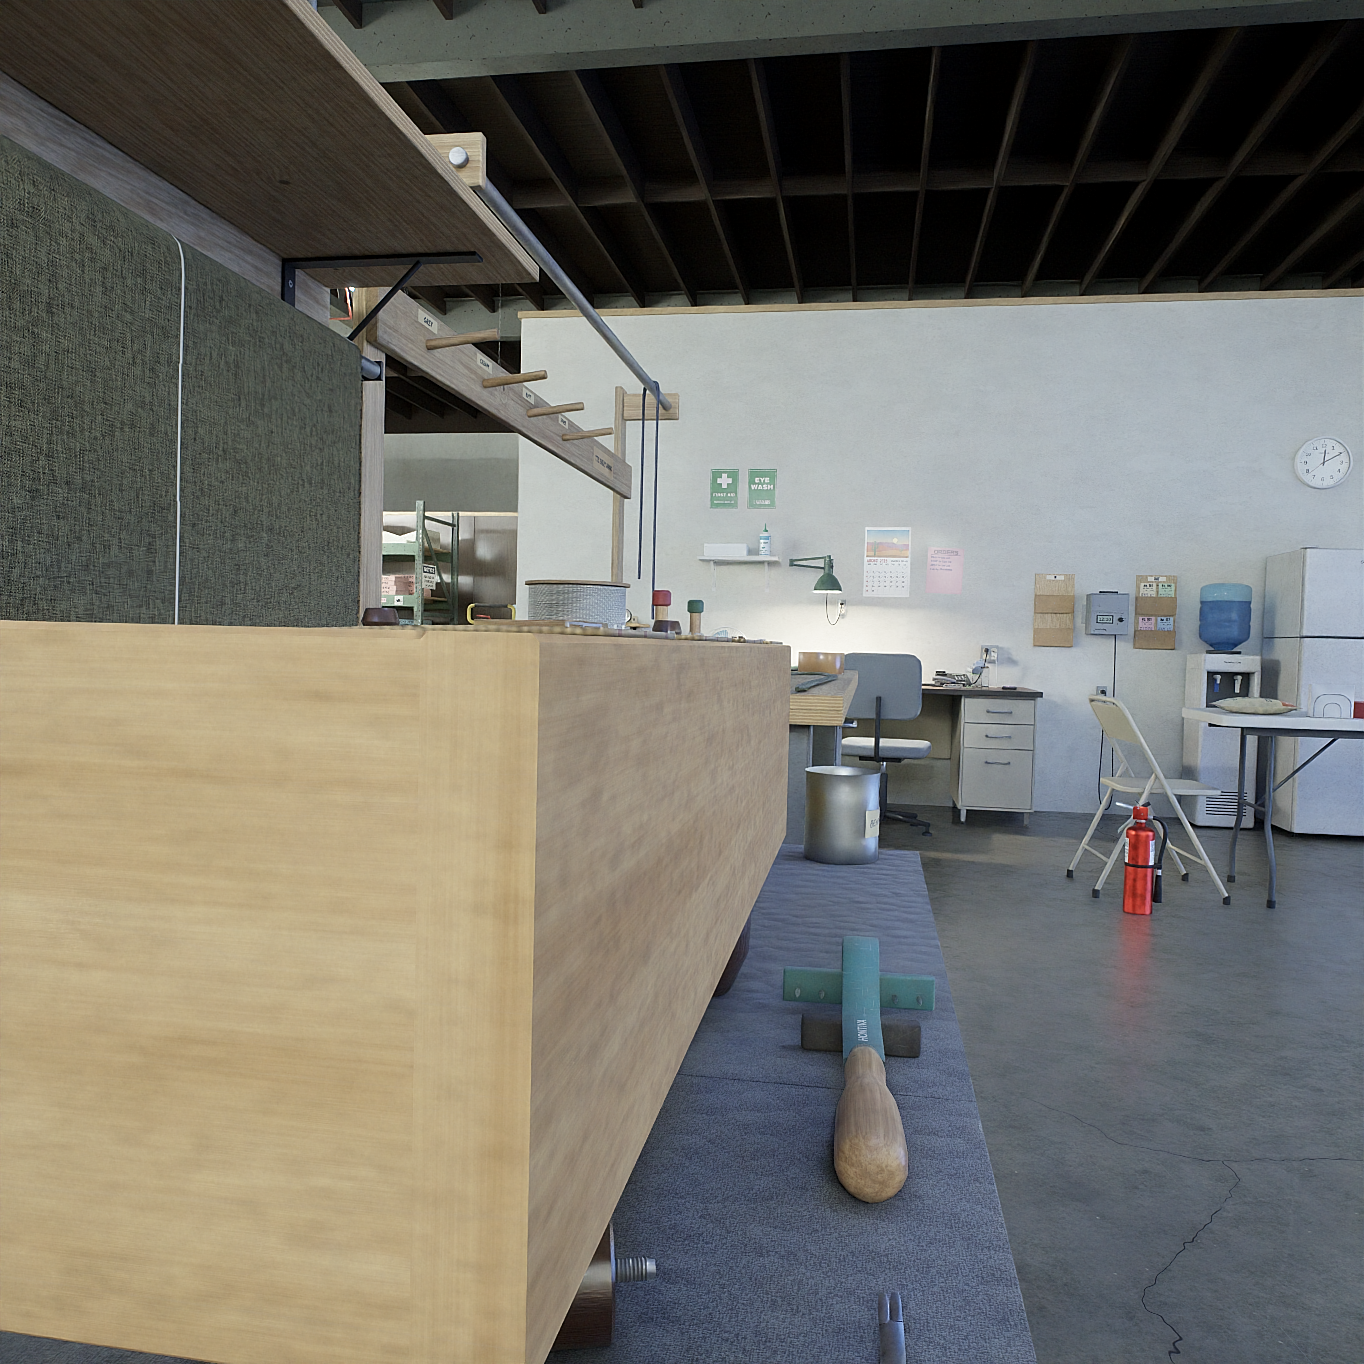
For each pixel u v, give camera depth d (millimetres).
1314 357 6283
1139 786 4313
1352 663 5686
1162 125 8481
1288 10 6014
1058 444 6535
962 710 5974
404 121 954
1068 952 3491
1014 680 6622
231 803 200
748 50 6556
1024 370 6555
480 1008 194
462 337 1597
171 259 936
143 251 899
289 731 198
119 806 204
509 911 192
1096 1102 2327
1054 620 6563
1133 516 6477
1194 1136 2174
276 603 1121
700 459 6903
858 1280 411
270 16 778
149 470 915
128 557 892
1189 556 6431
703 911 395
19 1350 359
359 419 1288
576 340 7013
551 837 200
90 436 839
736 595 6892
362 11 6938
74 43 821
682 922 349
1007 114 8259
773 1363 362
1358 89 7825
